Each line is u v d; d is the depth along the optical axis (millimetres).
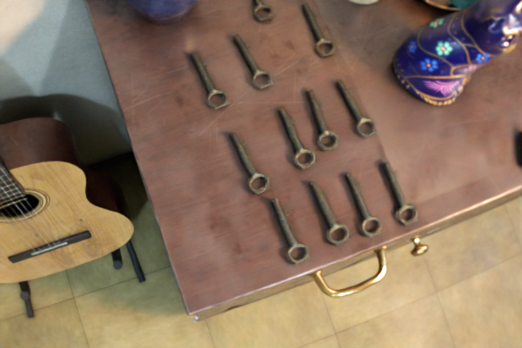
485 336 1381
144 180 692
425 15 727
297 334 1412
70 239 1210
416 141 687
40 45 906
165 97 714
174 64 724
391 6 731
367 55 716
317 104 694
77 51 965
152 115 709
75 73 1036
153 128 705
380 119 695
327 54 711
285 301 1433
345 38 722
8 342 1440
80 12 856
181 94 714
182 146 698
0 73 945
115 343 1429
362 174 680
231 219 675
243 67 719
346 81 709
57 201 1066
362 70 711
